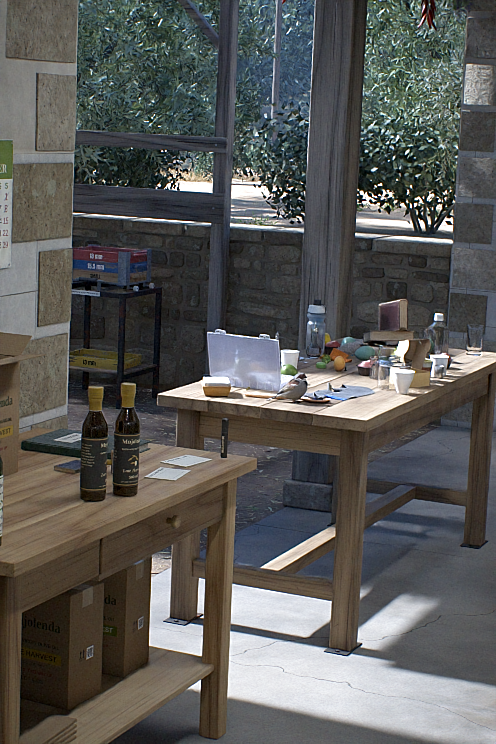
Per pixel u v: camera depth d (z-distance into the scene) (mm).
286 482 7172
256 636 5390
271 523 6887
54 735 3818
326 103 6889
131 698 4174
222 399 5300
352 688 4939
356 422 5070
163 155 24792
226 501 4373
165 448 4496
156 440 8504
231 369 5542
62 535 3540
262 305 9667
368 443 5211
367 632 5484
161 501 3907
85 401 9533
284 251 9553
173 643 5282
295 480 7184
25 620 4097
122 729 3979
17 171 4504
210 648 4453
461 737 4582
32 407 4716
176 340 9953
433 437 8914
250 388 5535
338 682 4986
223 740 4484
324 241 6976
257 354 5472
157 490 3998
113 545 3809
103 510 3776
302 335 7077
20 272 4588
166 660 4475
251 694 4849
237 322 9740
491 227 9001
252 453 8289
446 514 7181
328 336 6453
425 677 5065
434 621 5637
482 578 6196
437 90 23023
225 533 4387
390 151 24466
